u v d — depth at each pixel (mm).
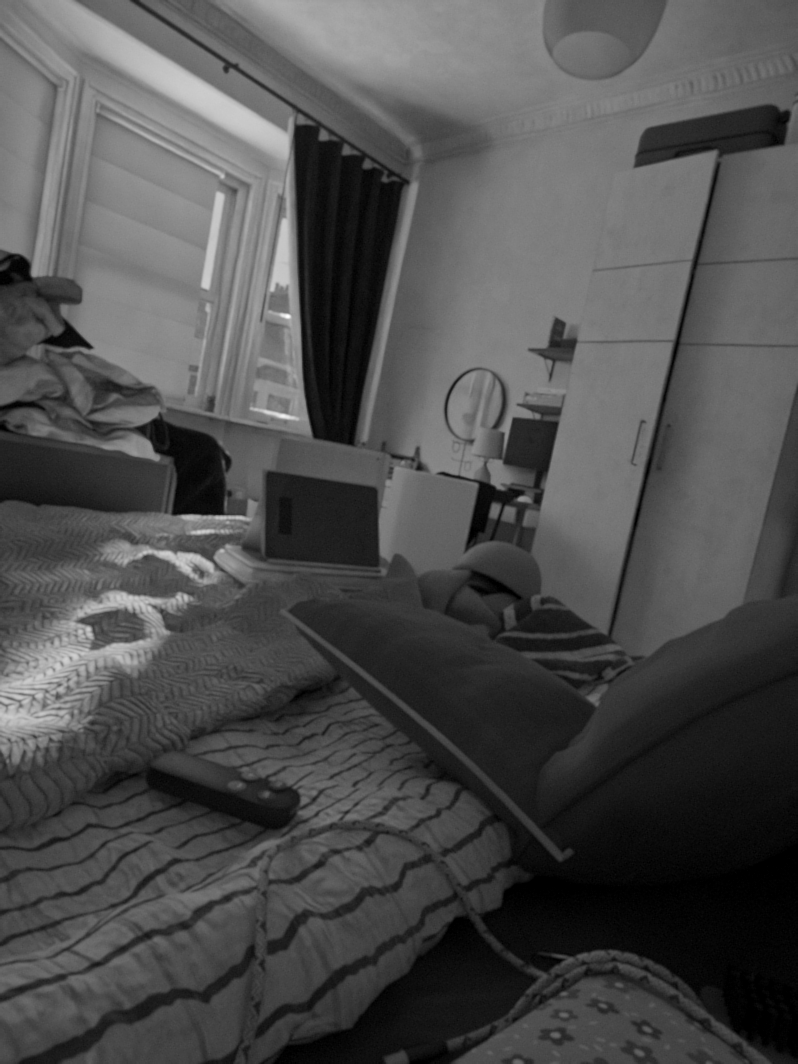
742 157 2806
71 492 1863
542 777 495
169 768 510
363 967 357
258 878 364
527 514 3466
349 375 4779
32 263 3724
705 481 2825
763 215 2737
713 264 2858
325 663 838
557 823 469
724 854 475
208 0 3638
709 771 407
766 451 2675
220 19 3756
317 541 1318
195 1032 287
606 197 3868
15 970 286
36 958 311
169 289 4362
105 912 380
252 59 3980
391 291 4995
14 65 3357
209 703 655
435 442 4617
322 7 3533
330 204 4373
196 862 448
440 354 4636
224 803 492
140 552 1204
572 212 4011
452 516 2552
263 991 316
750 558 2690
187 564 1169
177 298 4412
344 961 350
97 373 1868
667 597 2901
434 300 4704
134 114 3961
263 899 347
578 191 3993
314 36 3793
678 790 418
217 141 4360
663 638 2902
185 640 816
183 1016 289
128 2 3474
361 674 653
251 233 4646
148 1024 279
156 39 3605
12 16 3229
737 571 2720
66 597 900
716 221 2861
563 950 476
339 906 379
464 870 465
